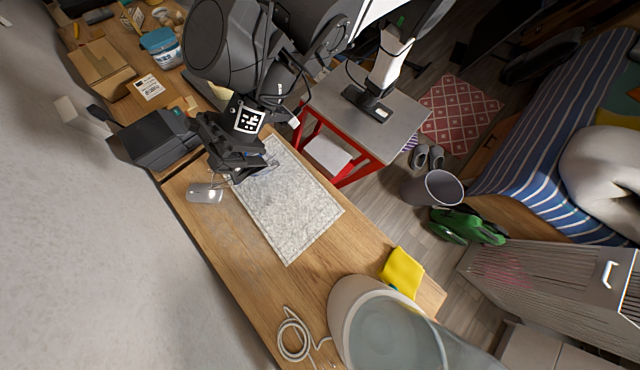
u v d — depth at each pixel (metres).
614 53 1.147
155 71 0.597
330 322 0.356
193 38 0.127
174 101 0.553
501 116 1.533
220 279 0.447
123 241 0.277
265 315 0.396
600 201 0.744
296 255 0.437
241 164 0.212
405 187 1.227
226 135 0.203
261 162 0.257
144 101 0.550
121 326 0.192
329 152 1.068
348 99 0.623
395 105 0.618
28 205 0.201
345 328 0.296
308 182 0.506
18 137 0.253
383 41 0.339
